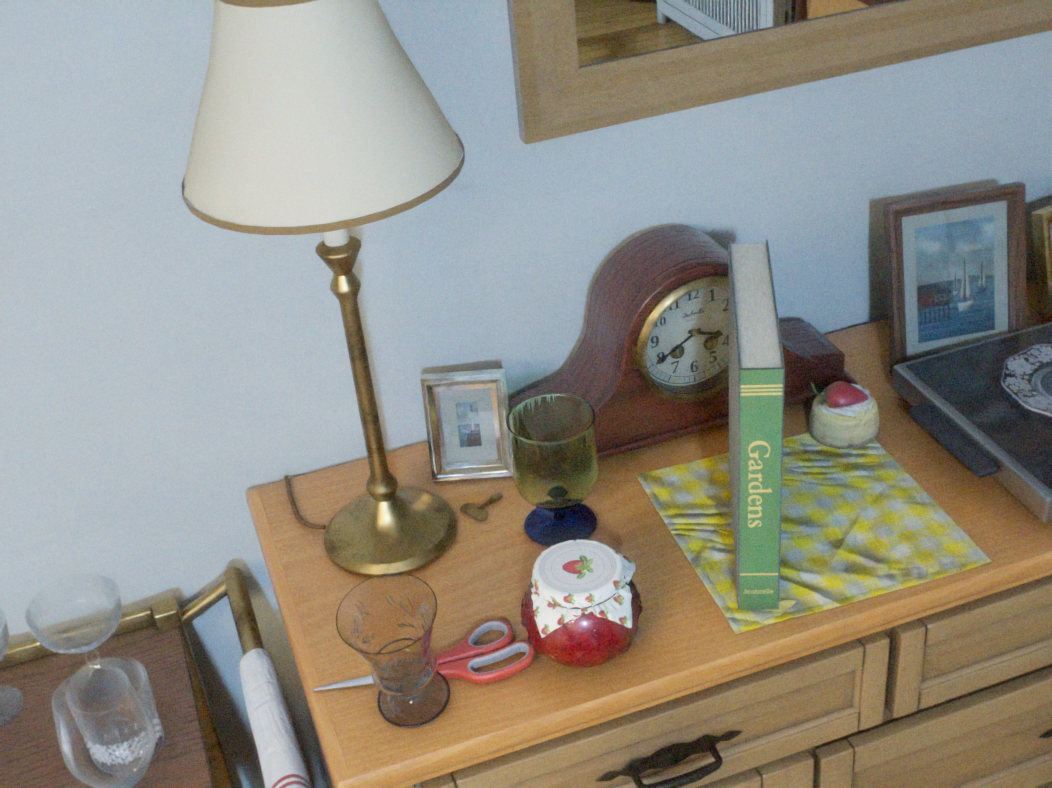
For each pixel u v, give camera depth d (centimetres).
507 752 125.7
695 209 161.5
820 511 145.4
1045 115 171.8
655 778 136.1
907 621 135.5
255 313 149.2
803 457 153.7
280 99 111.6
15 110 129.5
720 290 151.2
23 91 128.8
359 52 112.6
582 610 124.3
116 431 150.9
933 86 163.8
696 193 160.3
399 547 143.9
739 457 123.3
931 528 141.6
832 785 146.1
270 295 148.6
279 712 137.9
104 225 138.3
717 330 154.0
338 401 158.6
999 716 150.0
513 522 148.7
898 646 138.3
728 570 138.8
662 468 154.5
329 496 155.6
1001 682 171.2
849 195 168.0
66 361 144.6
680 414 156.3
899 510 144.4
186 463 156.0
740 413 120.4
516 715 124.9
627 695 126.4
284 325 151.1
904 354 164.8
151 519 158.3
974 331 165.9
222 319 148.2
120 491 155.0
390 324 155.6
